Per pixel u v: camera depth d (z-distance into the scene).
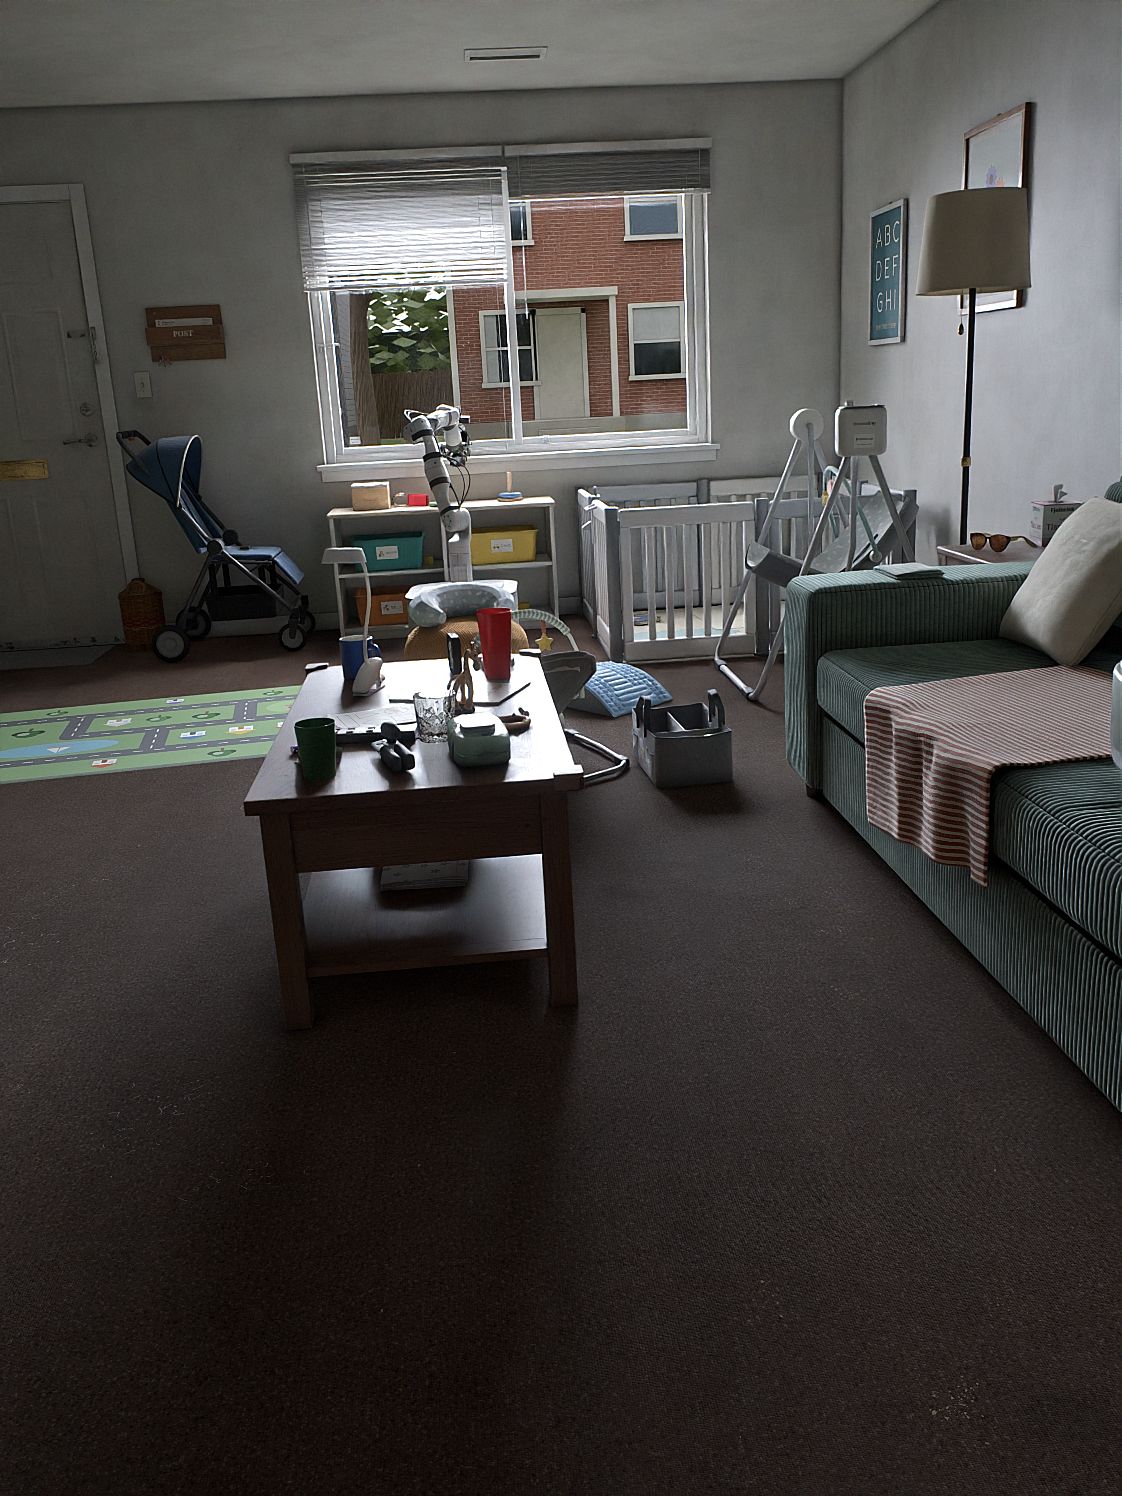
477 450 6.226
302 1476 1.340
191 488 5.960
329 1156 1.905
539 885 2.594
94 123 5.601
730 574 6.413
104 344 5.838
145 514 6.077
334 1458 1.360
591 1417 1.397
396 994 2.411
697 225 6.032
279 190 5.742
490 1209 1.762
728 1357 1.472
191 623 6.114
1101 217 3.651
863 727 2.757
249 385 5.959
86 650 6.059
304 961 2.261
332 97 5.658
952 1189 1.753
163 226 5.740
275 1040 2.261
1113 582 2.715
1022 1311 1.520
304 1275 1.648
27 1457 1.383
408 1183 1.829
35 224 5.696
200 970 2.558
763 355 6.132
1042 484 4.139
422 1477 1.331
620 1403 1.414
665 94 5.776
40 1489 1.340
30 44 4.626
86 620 6.194
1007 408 4.358
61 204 5.683
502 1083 2.081
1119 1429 1.345
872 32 5.061
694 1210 1.737
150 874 3.102
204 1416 1.426
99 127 5.607
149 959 2.622
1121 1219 1.673
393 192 5.748
